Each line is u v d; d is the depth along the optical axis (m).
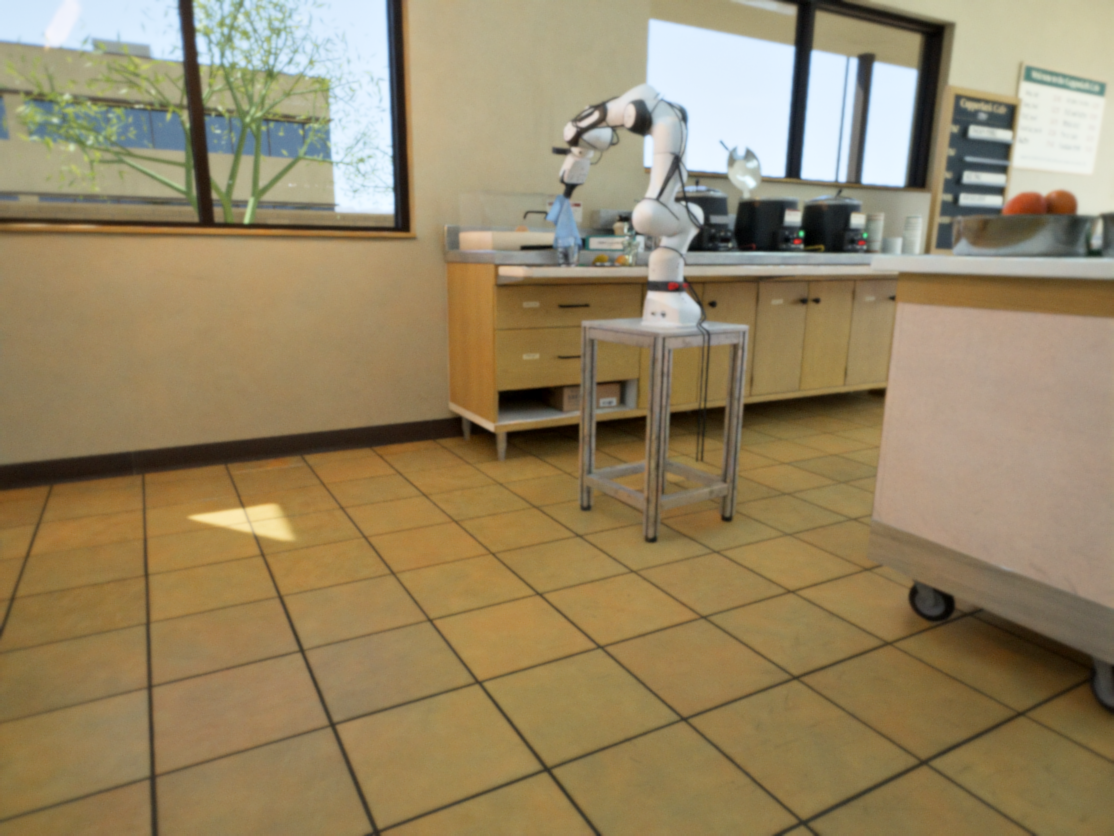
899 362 1.756
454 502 2.708
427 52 3.199
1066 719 1.482
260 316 3.099
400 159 3.313
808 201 4.188
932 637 1.792
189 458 3.079
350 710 1.486
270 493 2.786
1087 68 5.515
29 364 2.748
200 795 1.252
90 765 1.321
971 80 4.924
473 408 3.306
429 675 1.610
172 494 2.764
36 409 2.788
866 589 2.044
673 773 1.316
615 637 1.777
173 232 2.866
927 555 1.743
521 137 3.487
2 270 2.650
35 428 2.799
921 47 4.960
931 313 1.671
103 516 2.532
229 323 3.048
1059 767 1.343
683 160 2.290
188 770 1.312
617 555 2.254
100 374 2.864
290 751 1.364
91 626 1.802
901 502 1.792
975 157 4.460
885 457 1.818
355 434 3.399
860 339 4.097
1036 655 1.717
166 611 1.880
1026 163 5.371
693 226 2.360
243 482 2.912
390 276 3.328
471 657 1.683
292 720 1.453
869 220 4.422
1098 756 1.373
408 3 3.119
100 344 2.843
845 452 3.447
